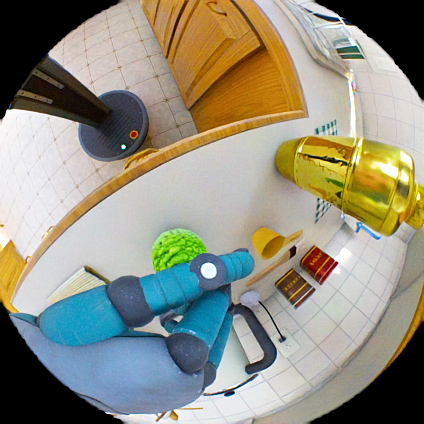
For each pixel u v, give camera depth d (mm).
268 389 158
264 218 239
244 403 122
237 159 169
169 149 131
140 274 182
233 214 205
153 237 167
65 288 117
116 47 299
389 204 51
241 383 100
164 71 602
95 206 119
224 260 61
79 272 124
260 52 164
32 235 506
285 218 269
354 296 302
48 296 102
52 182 550
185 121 856
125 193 130
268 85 229
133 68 493
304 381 134
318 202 311
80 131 433
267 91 245
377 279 276
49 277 102
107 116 475
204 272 52
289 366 217
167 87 680
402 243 264
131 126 570
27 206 421
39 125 277
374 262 339
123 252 156
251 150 171
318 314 336
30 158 329
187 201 166
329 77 156
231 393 95
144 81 590
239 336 385
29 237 480
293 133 186
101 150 548
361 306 250
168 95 715
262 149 177
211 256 58
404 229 256
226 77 314
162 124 803
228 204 193
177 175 148
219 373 119
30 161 339
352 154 79
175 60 420
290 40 91
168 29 229
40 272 89
